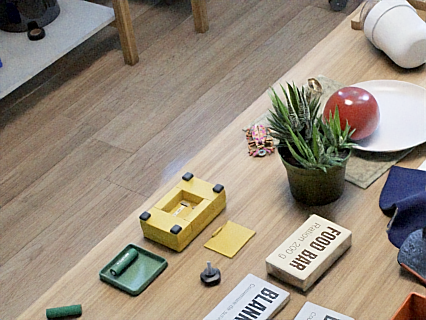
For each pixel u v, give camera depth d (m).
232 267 1.270
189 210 1.354
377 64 1.642
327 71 1.643
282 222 1.332
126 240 1.341
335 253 1.243
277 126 1.340
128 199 2.611
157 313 1.217
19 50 2.983
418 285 1.201
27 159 2.827
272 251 1.286
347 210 1.336
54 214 2.596
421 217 1.292
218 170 1.449
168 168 2.705
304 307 1.177
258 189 1.399
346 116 1.403
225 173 1.440
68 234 2.519
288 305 1.200
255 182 1.414
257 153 1.464
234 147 1.493
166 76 3.121
